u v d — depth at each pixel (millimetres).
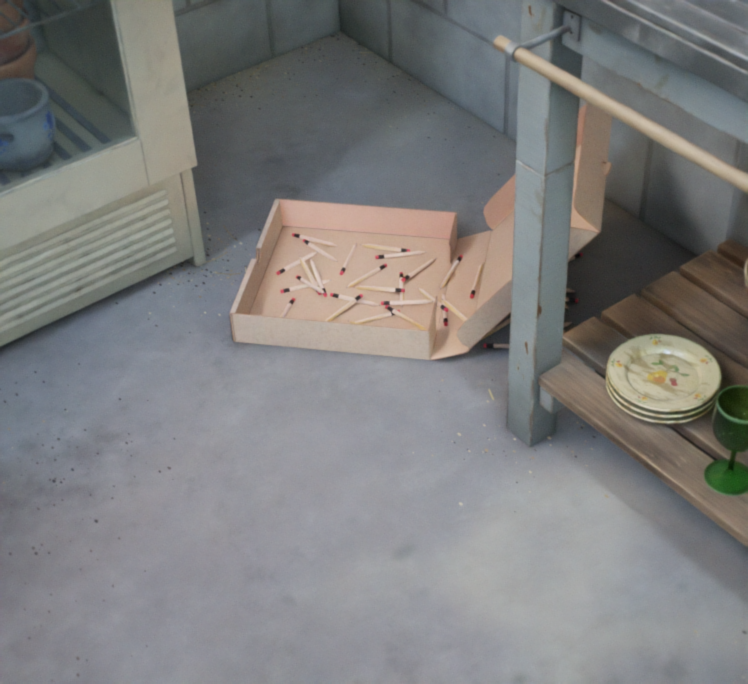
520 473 2181
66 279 2422
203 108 3037
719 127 1568
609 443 2222
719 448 1989
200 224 2714
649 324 2198
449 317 2456
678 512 2106
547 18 1703
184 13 2968
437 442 2239
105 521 2142
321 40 3241
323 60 3172
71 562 2083
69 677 1927
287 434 2268
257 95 3069
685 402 2002
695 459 1974
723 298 2251
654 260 2570
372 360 2395
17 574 2070
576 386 2098
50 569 2074
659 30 1523
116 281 2503
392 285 2542
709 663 1900
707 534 2072
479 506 2132
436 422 2274
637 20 1544
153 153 2360
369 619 1980
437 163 2839
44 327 2498
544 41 1670
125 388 2367
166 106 2323
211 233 2691
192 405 2329
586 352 2155
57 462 2242
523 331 2076
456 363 2380
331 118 2985
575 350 2170
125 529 2127
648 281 2524
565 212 1931
